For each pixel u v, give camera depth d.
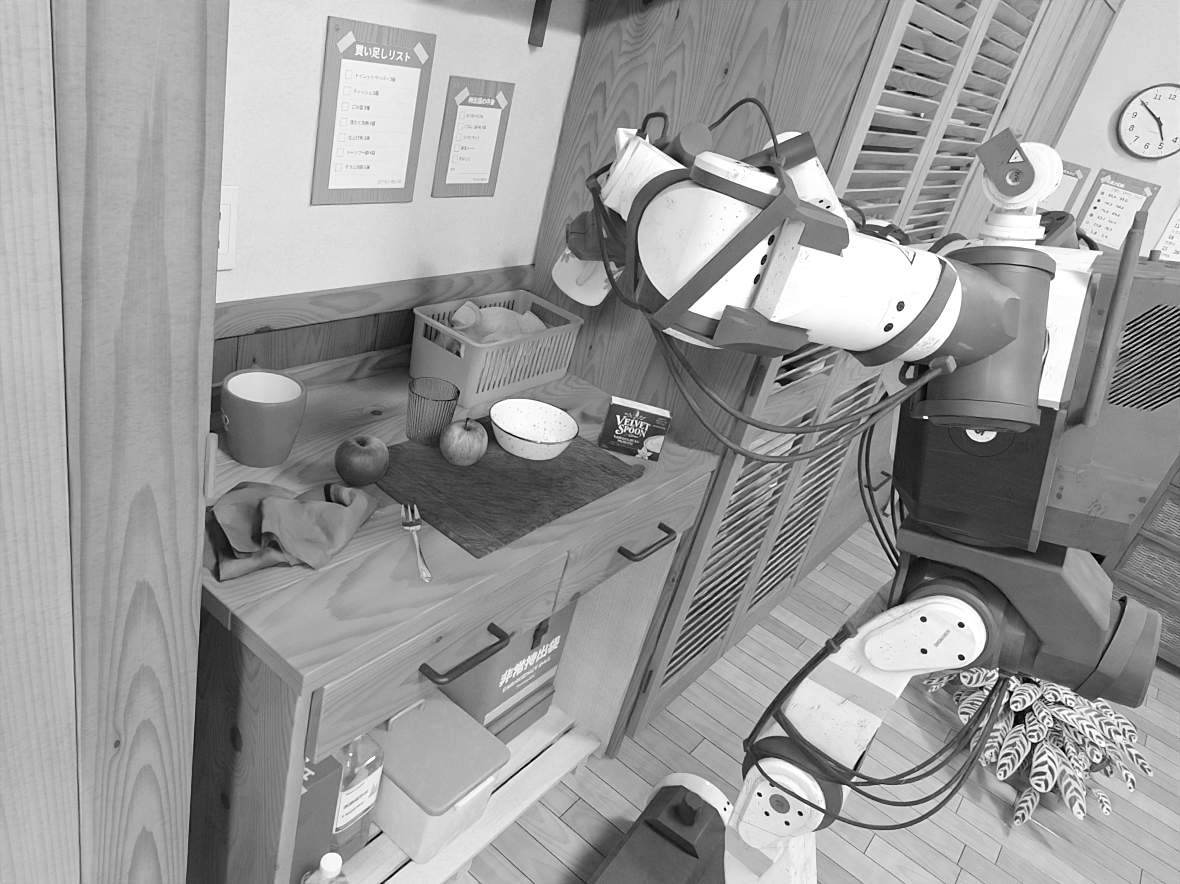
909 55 1.392
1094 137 3.053
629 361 1.692
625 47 1.535
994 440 0.888
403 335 1.574
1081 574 0.974
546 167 1.688
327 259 1.367
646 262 0.657
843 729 1.151
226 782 1.101
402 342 1.580
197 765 1.139
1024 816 2.070
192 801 1.175
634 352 1.680
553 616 1.791
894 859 1.942
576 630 1.923
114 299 0.611
